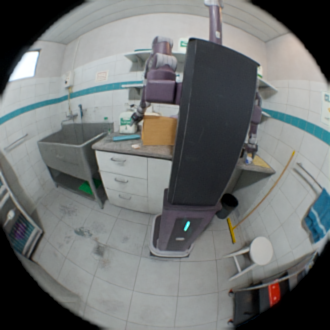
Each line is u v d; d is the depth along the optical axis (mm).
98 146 798
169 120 846
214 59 169
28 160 667
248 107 219
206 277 614
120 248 837
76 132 1317
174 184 353
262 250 467
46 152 842
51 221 742
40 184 917
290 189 522
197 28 573
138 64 884
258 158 965
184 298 422
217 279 571
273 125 799
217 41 190
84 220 992
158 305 347
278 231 505
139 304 331
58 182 1178
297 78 264
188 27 580
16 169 420
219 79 194
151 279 600
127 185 997
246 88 194
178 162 313
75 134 1345
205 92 215
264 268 404
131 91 1052
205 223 449
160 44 297
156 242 781
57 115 1138
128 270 643
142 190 1006
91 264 568
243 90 198
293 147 528
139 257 794
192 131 264
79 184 1283
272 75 607
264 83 637
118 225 1078
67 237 698
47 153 847
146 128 833
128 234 1007
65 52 595
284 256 278
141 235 1026
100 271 541
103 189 1315
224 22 420
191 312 262
